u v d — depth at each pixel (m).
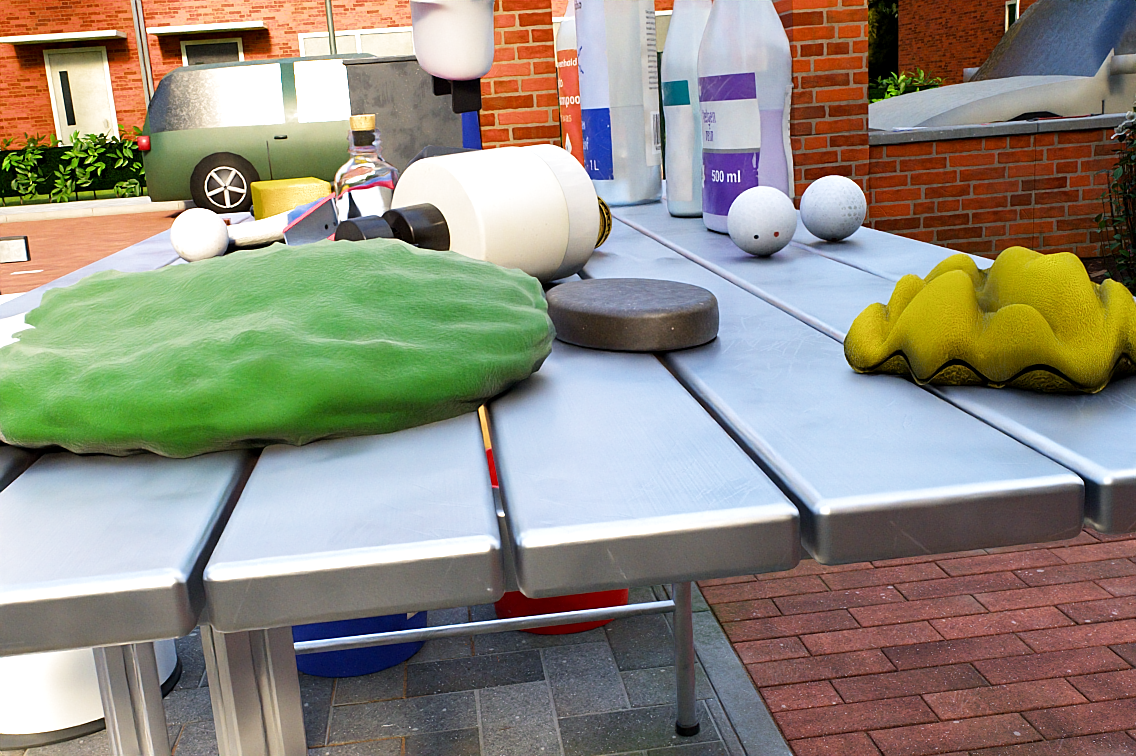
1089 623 1.726
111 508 0.313
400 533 0.279
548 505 0.291
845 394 0.376
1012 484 0.285
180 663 1.781
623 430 0.353
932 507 0.282
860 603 1.842
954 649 1.673
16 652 0.265
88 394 0.362
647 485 0.301
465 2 0.719
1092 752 1.398
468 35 0.732
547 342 0.417
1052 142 4.887
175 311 0.412
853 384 0.388
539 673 1.687
